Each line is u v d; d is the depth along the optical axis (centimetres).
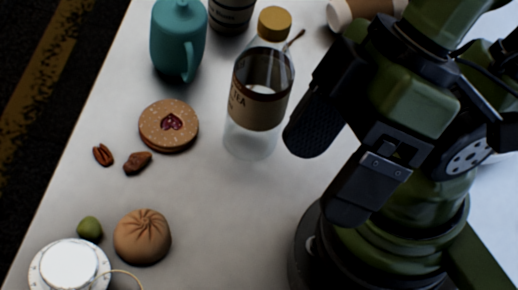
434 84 58.3
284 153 106.0
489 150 75.0
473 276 82.9
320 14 120.0
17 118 222.2
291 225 100.4
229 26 113.8
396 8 115.7
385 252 83.3
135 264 95.0
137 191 100.2
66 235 95.8
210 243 97.7
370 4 114.7
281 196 102.4
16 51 234.4
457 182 77.6
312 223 95.4
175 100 106.4
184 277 94.9
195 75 110.9
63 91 229.1
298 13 119.5
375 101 57.8
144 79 109.4
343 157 106.8
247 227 99.5
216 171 103.2
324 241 88.5
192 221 98.9
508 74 71.0
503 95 71.2
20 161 215.5
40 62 233.2
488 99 71.9
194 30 102.9
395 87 56.7
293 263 93.5
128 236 93.1
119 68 109.9
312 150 68.0
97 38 240.8
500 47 71.8
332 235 85.7
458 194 77.7
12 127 220.5
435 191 76.9
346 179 58.8
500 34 122.4
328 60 60.0
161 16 102.9
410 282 84.3
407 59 57.5
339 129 67.6
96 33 241.8
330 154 106.8
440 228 82.2
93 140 103.3
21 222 206.2
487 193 106.7
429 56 58.1
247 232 99.1
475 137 71.5
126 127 105.0
